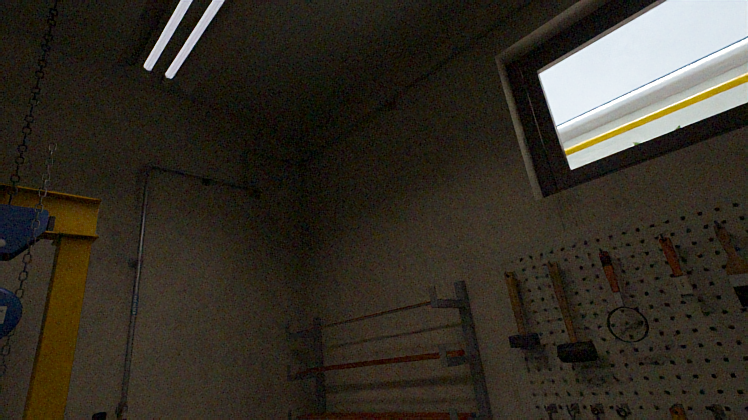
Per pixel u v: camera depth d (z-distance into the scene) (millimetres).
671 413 1052
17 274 1527
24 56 1792
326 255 2352
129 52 1422
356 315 2078
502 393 1458
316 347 2218
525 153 1601
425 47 2063
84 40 1845
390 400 1820
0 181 1585
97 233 1753
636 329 1178
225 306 2044
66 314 1183
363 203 2196
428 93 1989
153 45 1440
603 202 1328
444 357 1405
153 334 1774
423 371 1719
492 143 1672
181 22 1362
